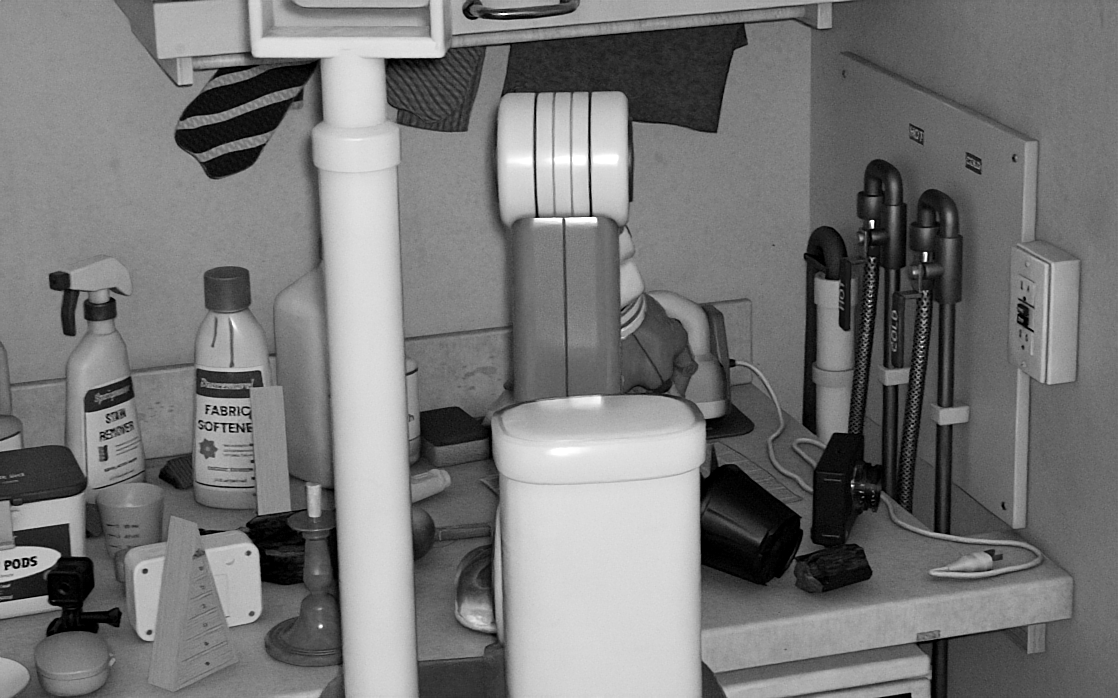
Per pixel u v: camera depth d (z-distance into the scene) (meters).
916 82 2.766
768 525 2.508
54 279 2.704
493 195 2.963
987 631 2.754
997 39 2.580
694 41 2.829
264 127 2.712
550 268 1.904
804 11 2.715
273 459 2.689
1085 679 2.558
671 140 3.008
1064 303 2.473
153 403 2.896
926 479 2.855
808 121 3.051
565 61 2.789
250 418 2.685
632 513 1.782
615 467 1.766
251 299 2.915
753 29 2.998
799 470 2.836
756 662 2.477
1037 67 2.508
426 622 2.486
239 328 2.718
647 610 1.805
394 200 1.768
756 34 3.001
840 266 2.771
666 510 1.787
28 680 2.327
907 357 2.829
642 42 2.810
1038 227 2.542
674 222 3.038
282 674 2.387
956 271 2.646
